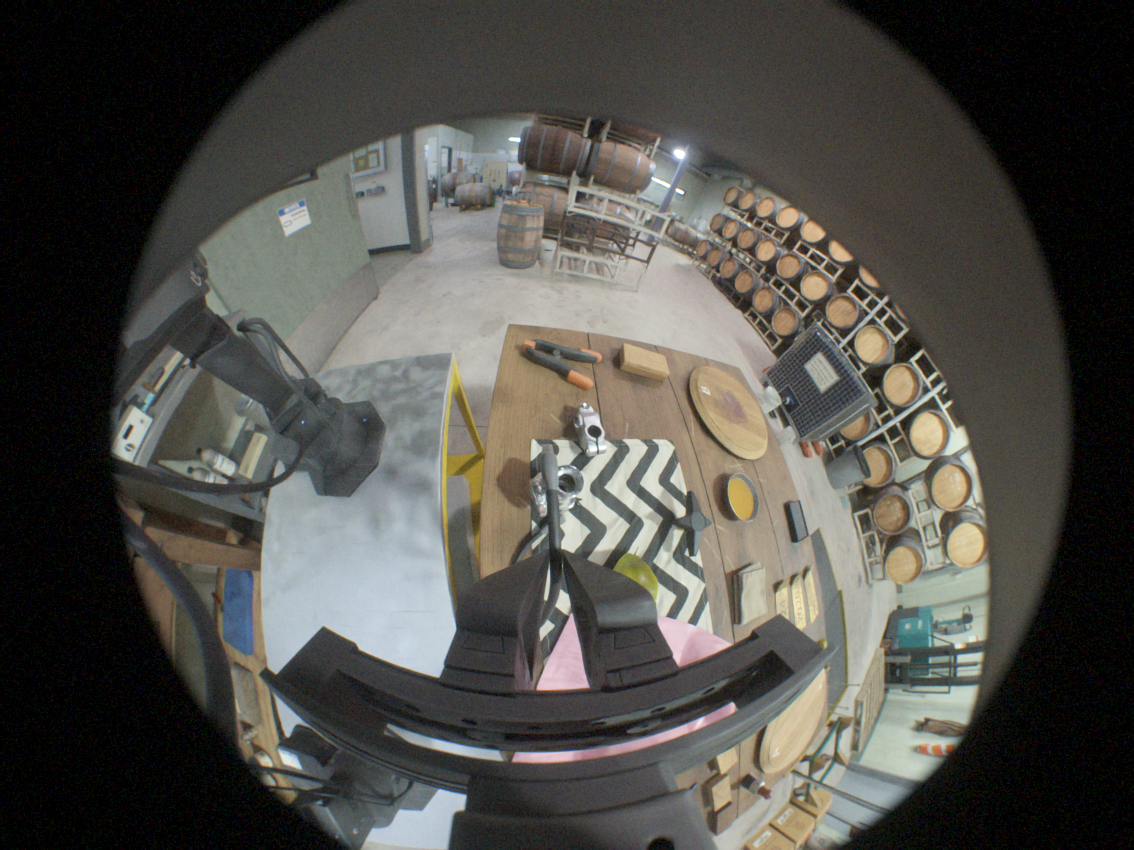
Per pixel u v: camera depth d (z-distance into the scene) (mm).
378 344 1184
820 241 1843
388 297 1469
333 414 218
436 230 2689
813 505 1581
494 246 2532
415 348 1266
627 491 324
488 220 3423
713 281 5021
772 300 3150
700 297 3512
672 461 375
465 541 638
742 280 3781
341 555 184
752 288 3559
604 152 1671
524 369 394
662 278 3408
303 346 692
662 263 4158
